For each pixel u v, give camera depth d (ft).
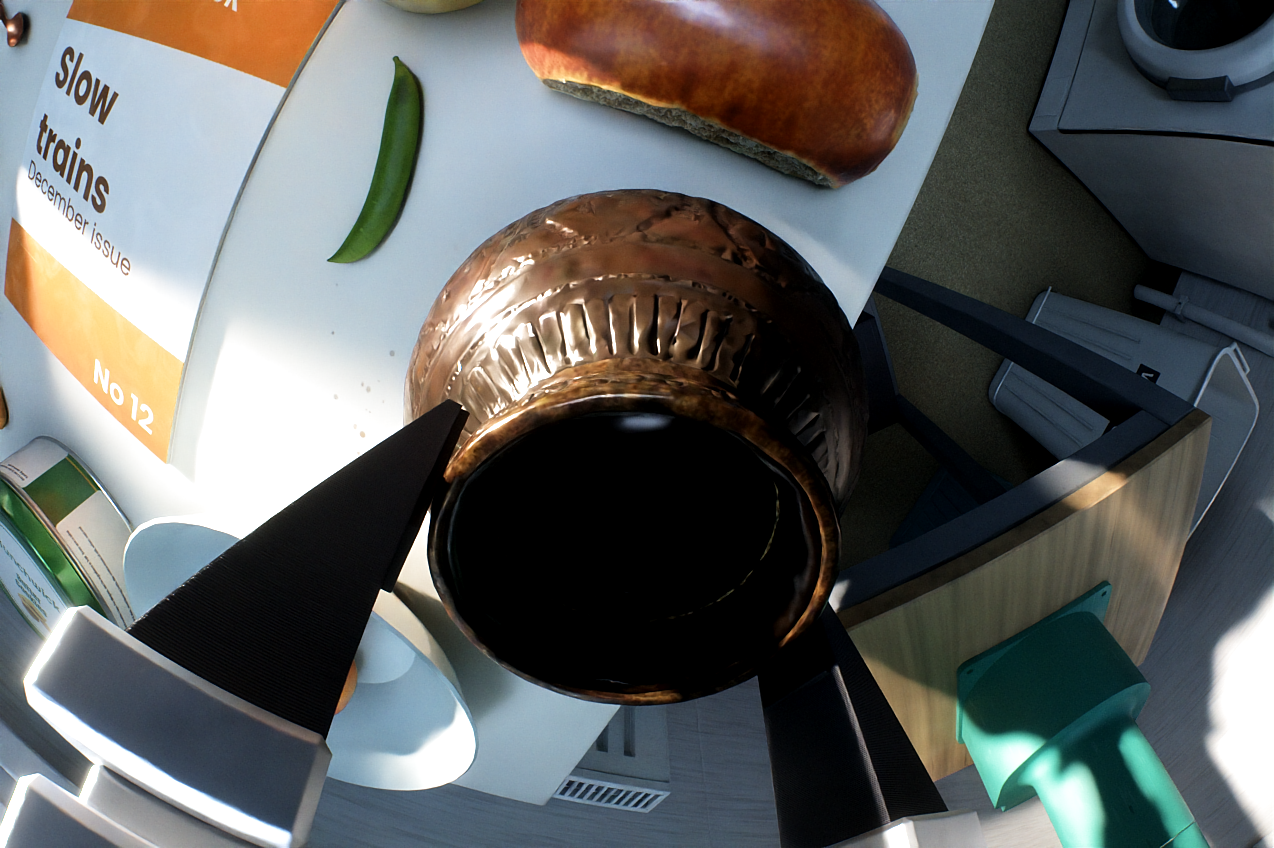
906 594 0.798
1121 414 0.868
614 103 0.485
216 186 0.529
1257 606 1.406
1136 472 0.683
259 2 0.419
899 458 3.528
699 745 2.143
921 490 3.657
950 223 2.786
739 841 1.715
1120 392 0.853
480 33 0.486
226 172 0.522
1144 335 1.961
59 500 0.644
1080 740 0.627
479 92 0.519
